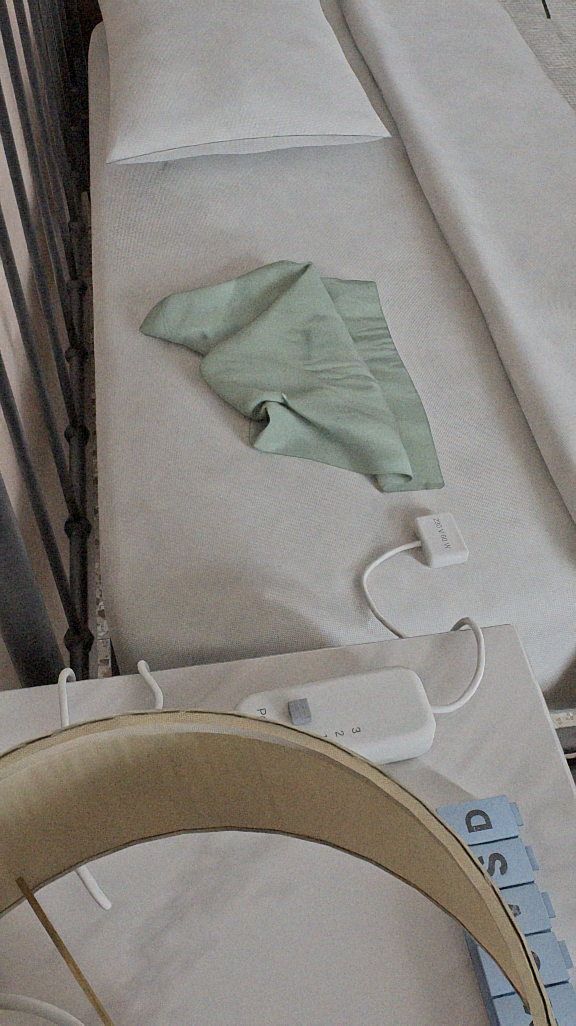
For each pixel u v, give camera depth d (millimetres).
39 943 535
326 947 533
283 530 887
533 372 975
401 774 600
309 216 1227
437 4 1607
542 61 1512
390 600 835
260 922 542
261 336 1029
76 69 1710
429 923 541
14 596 624
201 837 574
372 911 545
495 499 910
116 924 542
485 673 647
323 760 212
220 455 951
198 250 1180
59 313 1571
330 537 882
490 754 608
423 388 1012
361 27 1529
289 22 1342
